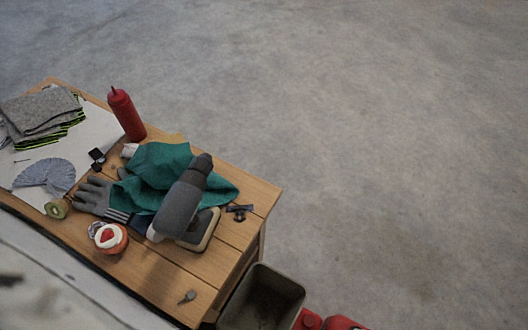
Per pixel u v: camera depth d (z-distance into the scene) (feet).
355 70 7.782
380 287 5.014
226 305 3.707
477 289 5.021
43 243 2.012
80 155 2.780
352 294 4.947
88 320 0.765
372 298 4.918
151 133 2.950
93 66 7.583
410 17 9.224
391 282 5.060
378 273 5.137
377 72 7.775
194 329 2.084
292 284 4.023
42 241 2.069
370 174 6.166
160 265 2.303
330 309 4.817
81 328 0.685
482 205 5.868
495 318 4.819
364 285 5.028
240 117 6.839
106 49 7.942
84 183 2.578
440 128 6.872
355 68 7.822
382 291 4.980
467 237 5.508
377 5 9.486
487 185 6.115
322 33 8.549
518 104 7.393
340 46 8.272
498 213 5.785
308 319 4.159
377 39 8.513
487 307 4.887
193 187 1.865
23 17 8.532
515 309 4.913
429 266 5.213
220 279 2.267
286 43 8.256
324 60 7.942
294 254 5.269
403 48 8.356
